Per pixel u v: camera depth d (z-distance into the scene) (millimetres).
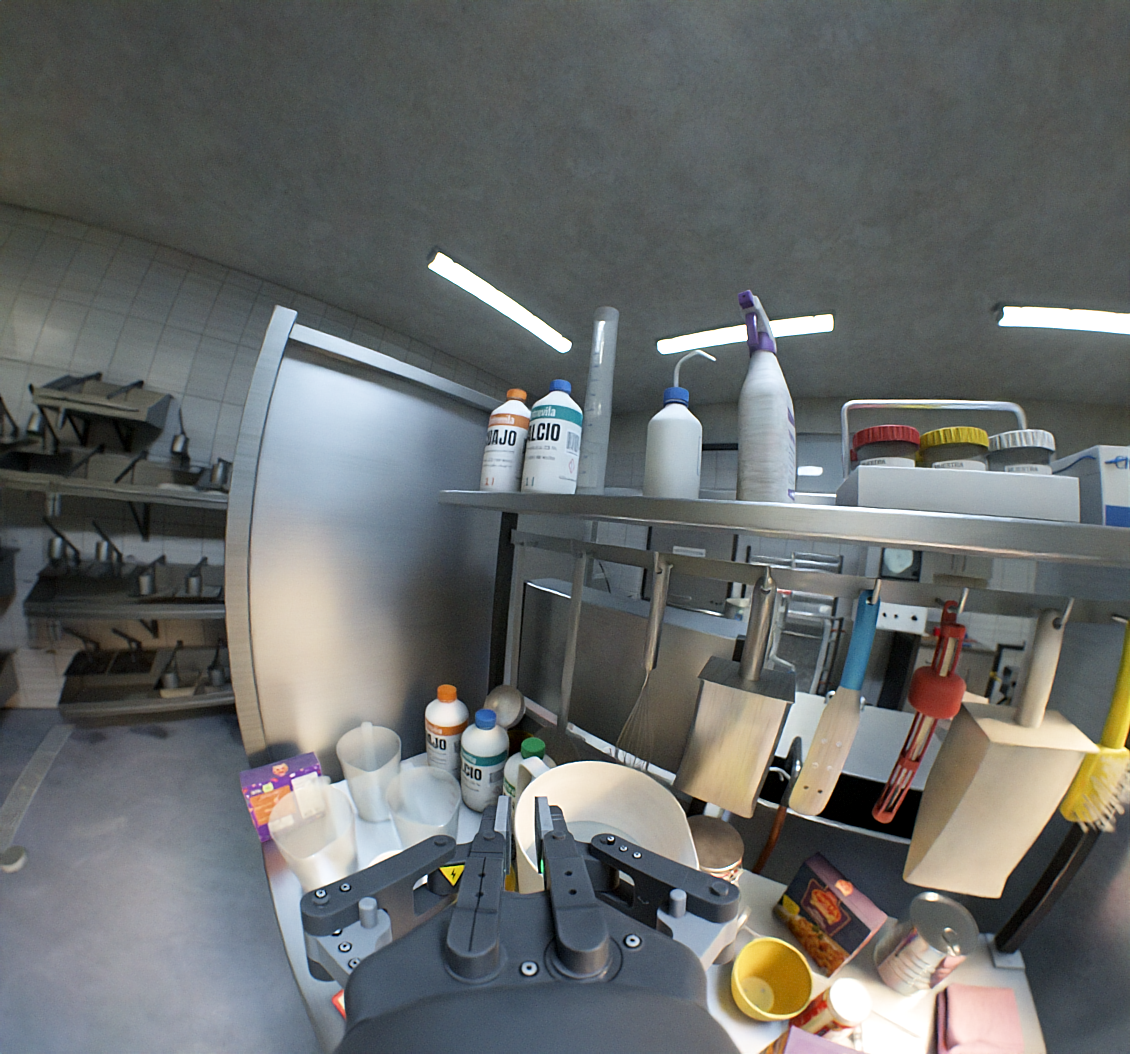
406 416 605
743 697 307
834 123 425
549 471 485
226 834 531
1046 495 94
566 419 493
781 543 2458
